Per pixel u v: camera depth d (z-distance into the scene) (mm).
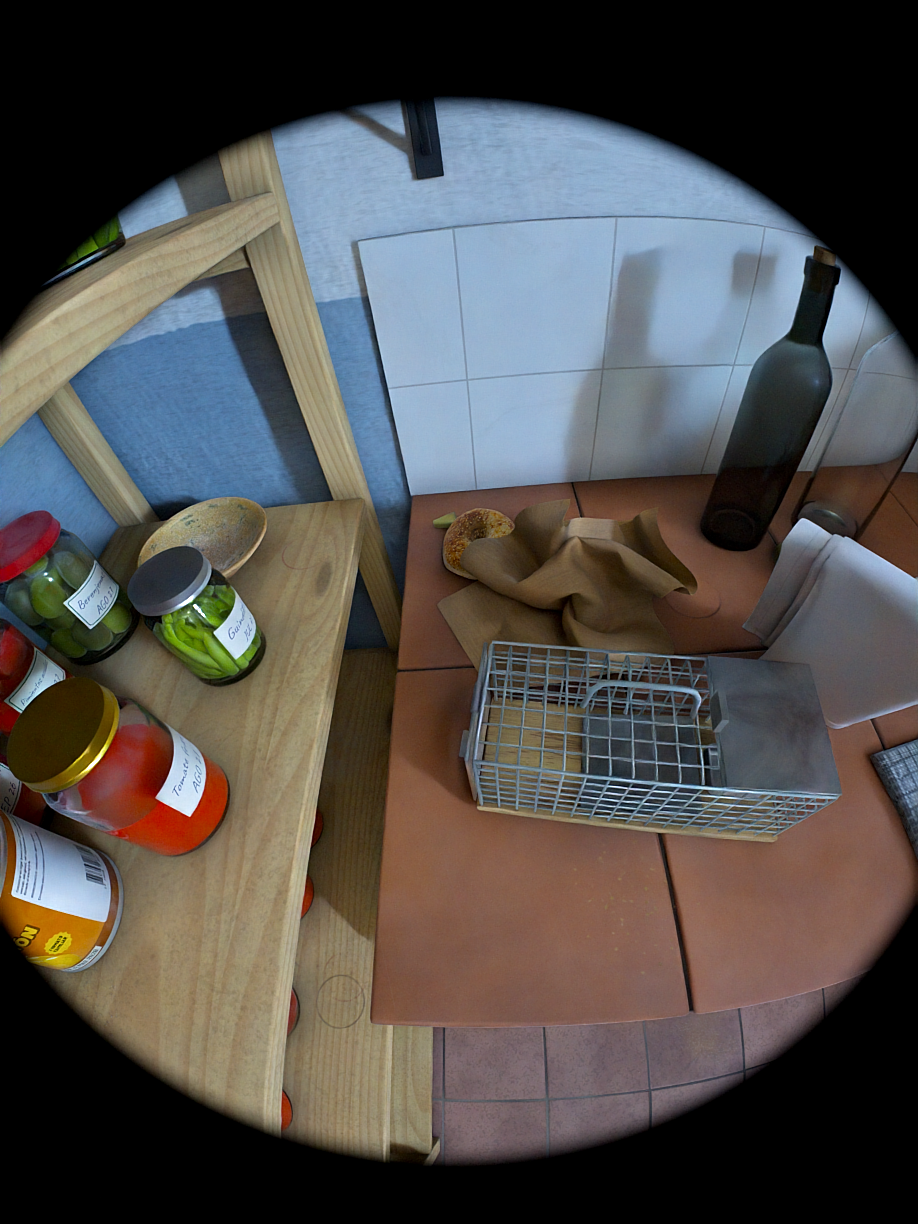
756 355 468
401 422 546
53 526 380
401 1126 669
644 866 331
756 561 497
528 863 342
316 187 360
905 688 243
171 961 285
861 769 348
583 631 403
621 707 389
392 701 784
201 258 233
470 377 502
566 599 452
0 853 220
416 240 394
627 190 359
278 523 562
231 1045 252
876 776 343
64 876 265
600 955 299
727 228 369
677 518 551
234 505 529
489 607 490
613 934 306
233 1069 242
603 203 370
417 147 333
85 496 553
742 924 297
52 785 223
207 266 240
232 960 284
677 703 371
